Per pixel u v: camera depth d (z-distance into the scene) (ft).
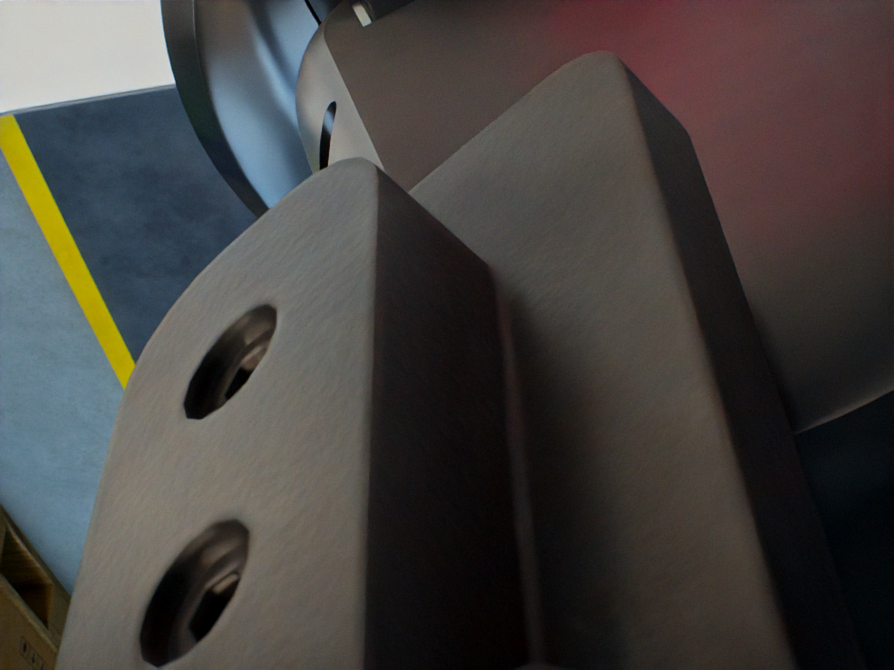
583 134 0.194
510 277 0.184
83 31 1.650
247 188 0.560
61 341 6.655
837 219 0.214
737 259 0.217
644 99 0.197
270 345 0.167
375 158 0.308
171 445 0.170
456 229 0.205
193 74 0.530
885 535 0.174
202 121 0.547
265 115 0.526
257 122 0.528
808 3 0.279
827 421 0.179
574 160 0.191
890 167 0.219
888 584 0.174
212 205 5.969
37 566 8.177
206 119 0.542
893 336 0.186
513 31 0.333
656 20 0.303
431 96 0.321
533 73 0.307
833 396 0.182
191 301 0.198
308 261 0.174
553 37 0.319
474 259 0.185
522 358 0.169
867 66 0.248
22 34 1.647
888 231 0.206
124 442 0.183
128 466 0.177
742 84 0.263
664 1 0.310
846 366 0.186
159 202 5.940
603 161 0.185
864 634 0.175
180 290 6.383
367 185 0.176
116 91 1.727
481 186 0.208
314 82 0.381
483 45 0.333
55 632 8.250
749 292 0.209
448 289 0.170
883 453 0.176
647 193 0.172
